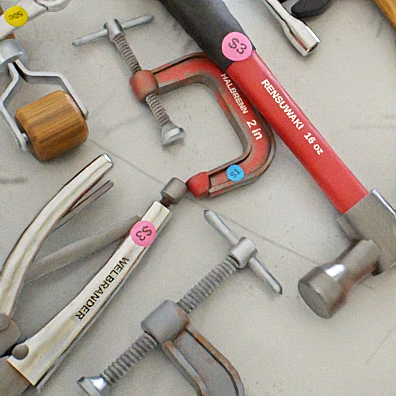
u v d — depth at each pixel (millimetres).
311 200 507
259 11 552
